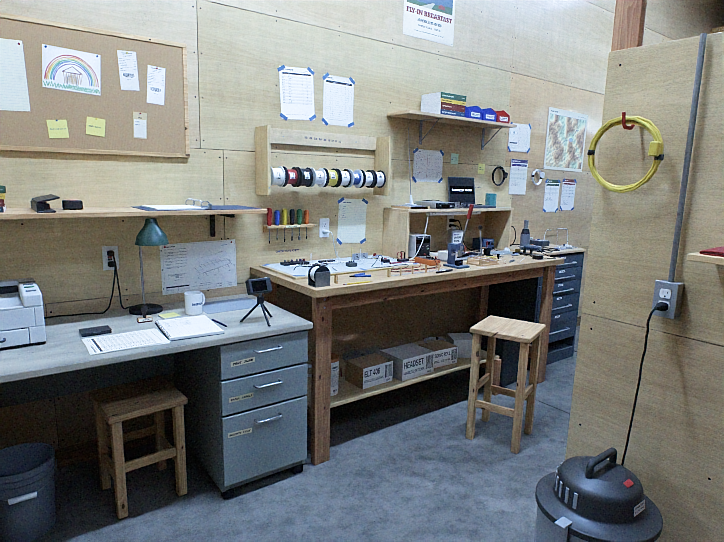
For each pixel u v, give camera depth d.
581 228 4.835
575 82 4.401
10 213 1.875
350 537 2.000
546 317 3.521
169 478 2.355
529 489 2.346
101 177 2.318
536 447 2.724
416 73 3.323
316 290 2.287
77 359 1.769
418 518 2.125
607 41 4.599
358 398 2.676
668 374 1.653
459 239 3.536
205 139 2.572
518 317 3.887
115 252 2.399
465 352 3.301
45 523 1.958
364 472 2.451
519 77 3.950
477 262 3.146
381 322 3.491
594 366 1.859
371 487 2.333
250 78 2.661
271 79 2.731
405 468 2.495
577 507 1.498
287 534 2.007
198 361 2.294
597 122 4.715
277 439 2.299
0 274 2.144
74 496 2.199
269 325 2.214
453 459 2.587
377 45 3.105
